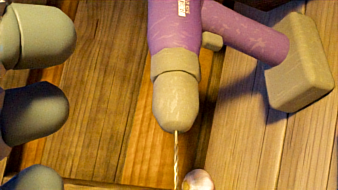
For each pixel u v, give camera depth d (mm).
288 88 355
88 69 549
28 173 131
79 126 542
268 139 428
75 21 540
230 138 511
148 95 585
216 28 348
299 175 365
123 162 571
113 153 566
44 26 107
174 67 278
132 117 581
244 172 459
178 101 262
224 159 514
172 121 261
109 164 563
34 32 104
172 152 605
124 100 575
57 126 134
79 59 542
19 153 510
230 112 528
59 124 134
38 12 108
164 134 598
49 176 133
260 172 428
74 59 539
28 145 515
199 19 320
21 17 102
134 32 584
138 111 576
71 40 115
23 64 107
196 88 281
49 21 109
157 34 301
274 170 404
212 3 345
